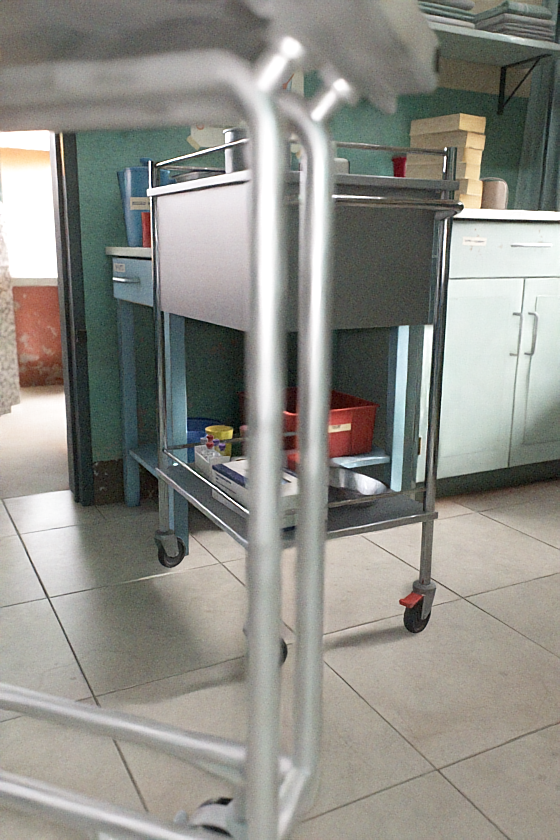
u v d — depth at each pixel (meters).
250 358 0.496
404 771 1.090
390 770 1.091
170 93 0.482
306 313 0.593
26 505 2.175
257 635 0.538
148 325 2.142
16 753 1.121
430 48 0.580
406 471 2.178
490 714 1.225
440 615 1.549
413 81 0.580
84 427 2.116
